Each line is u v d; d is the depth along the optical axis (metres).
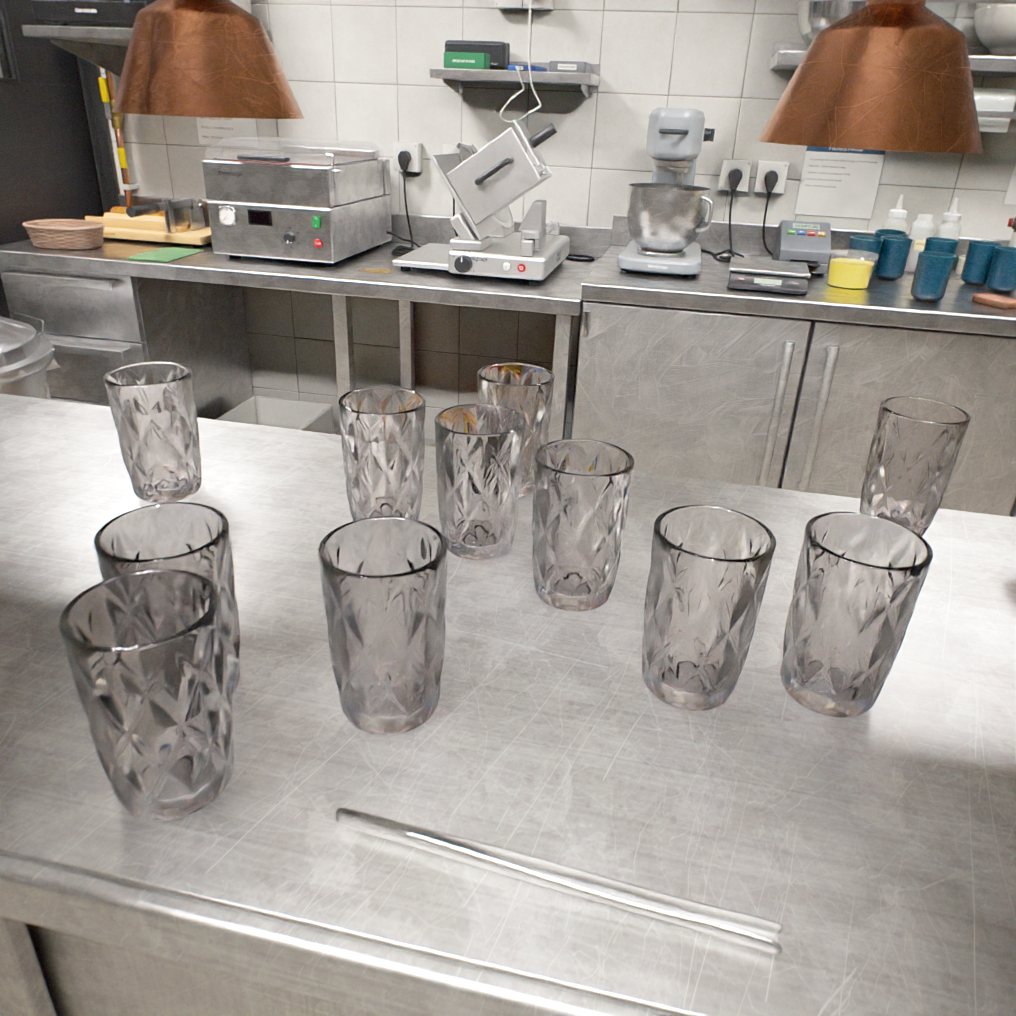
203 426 1.030
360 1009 0.543
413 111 2.491
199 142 2.674
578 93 2.370
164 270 2.188
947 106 0.504
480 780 0.510
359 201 2.322
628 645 0.644
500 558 0.759
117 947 0.576
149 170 2.757
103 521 0.795
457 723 0.555
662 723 0.563
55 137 2.618
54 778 0.498
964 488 1.985
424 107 2.479
